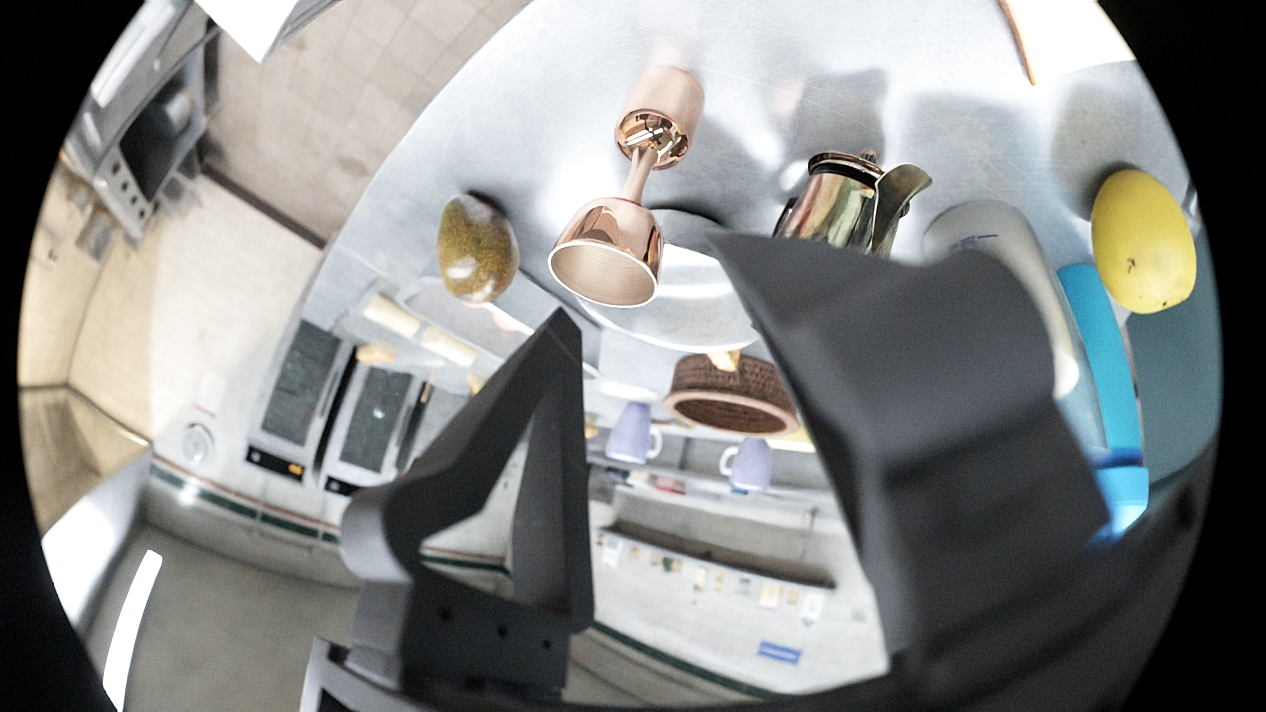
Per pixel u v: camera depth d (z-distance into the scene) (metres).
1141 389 0.151
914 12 0.079
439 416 2.543
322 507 2.406
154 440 1.278
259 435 1.575
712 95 0.169
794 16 0.110
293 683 1.027
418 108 1.150
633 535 3.019
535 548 0.080
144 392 1.224
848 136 0.161
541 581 0.076
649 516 3.009
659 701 2.218
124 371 1.062
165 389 1.387
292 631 1.450
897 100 0.127
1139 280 0.056
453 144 0.243
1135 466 0.067
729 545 2.519
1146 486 0.056
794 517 2.329
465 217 0.274
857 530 0.050
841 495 0.054
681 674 2.247
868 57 0.113
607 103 0.191
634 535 3.014
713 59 0.147
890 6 0.083
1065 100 0.058
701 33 0.135
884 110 0.136
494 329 0.521
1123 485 0.071
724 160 0.210
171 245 1.334
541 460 0.088
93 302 0.745
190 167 1.271
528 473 0.088
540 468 0.087
